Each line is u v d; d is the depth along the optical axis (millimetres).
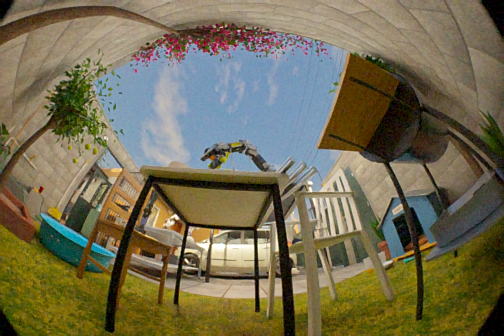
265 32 1064
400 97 222
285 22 749
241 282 2083
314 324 190
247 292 1185
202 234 5493
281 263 343
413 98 173
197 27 813
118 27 297
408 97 191
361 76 237
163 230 1476
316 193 588
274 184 558
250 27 1030
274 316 473
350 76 244
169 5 318
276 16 633
